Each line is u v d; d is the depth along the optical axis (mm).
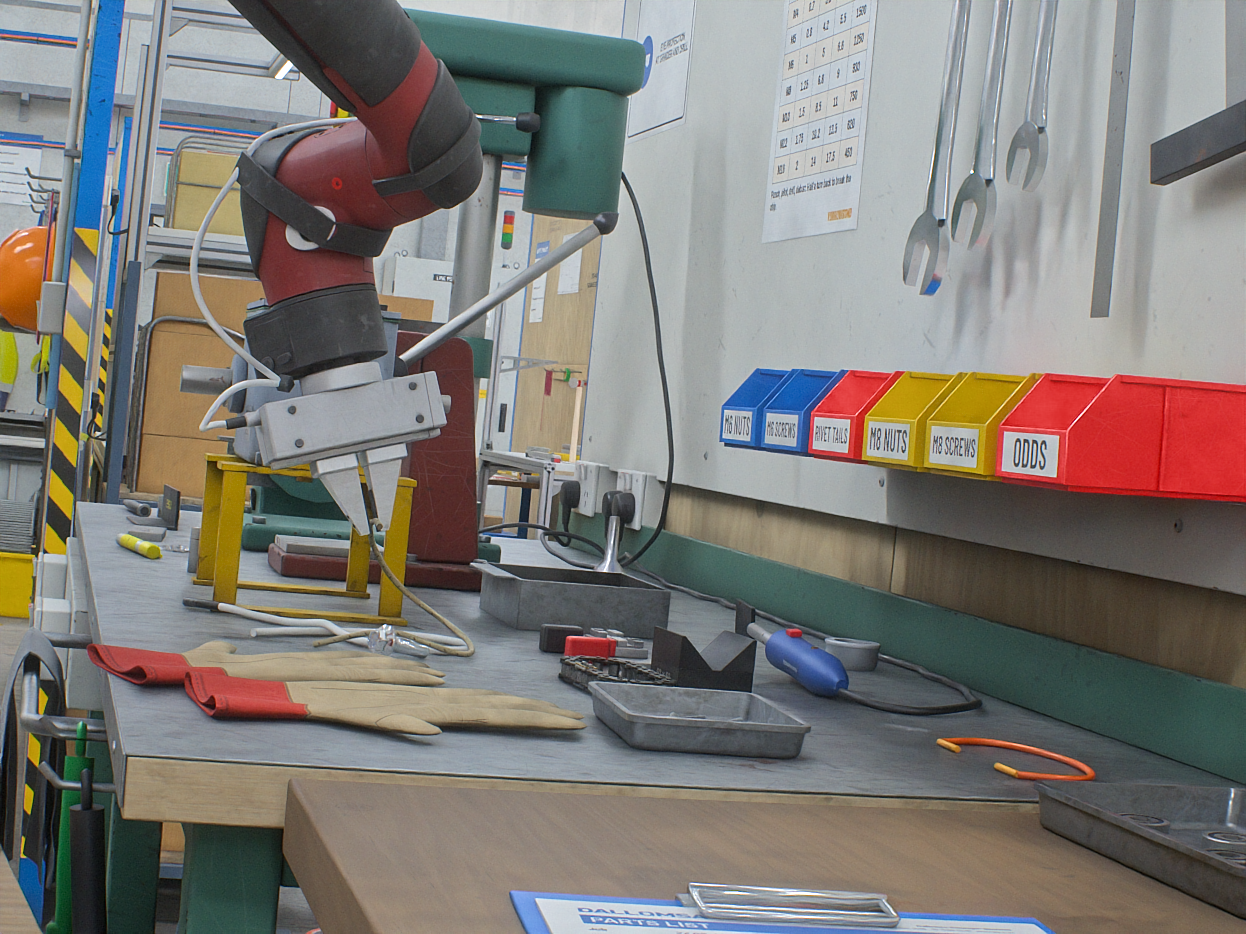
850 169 2183
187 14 4763
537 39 2557
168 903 4344
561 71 2568
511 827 1001
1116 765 1393
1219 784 1345
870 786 1221
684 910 843
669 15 2905
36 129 12306
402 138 1491
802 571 2176
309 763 1115
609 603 1917
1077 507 1640
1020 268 1777
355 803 1020
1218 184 1474
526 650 1741
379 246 1588
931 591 1941
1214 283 1470
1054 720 1606
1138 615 1570
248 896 1139
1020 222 1784
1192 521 1471
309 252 1570
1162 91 1563
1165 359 1528
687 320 2695
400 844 937
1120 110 1568
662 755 1263
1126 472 1320
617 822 1040
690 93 2774
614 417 2994
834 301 2196
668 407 2588
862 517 2069
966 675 1774
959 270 1898
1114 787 1148
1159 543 1513
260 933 1141
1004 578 1797
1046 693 1631
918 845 1052
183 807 1098
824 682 1596
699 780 1187
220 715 1227
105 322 9451
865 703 1568
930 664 1847
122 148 9439
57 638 1945
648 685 1414
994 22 1777
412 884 862
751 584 2324
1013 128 1812
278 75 5445
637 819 1053
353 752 1164
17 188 12288
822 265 2240
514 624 1905
